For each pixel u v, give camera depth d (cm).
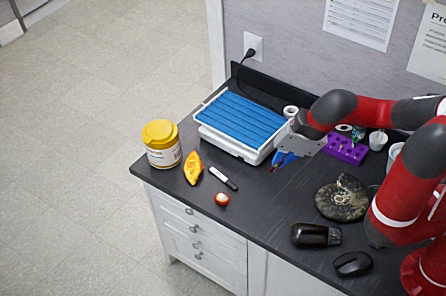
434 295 153.0
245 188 183.1
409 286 156.4
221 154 193.2
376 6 155.5
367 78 178.0
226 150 191.6
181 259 245.7
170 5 404.8
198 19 392.0
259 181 184.8
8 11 370.8
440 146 98.7
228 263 212.9
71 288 256.8
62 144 317.4
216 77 226.4
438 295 152.3
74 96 343.8
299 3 172.1
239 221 174.6
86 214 284.4
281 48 192.2
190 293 253.0
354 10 161.1
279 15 181.1
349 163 188.1
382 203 120.0
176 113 330.5
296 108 203.4
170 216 213.3
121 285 256.9
